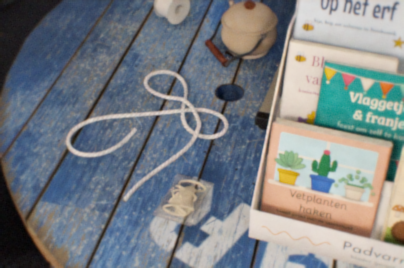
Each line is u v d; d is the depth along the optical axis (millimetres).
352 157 1110
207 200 1294
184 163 1377
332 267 1167
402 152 1081
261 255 1188
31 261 2121
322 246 1168
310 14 1120
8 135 1450
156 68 1643
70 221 1256
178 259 1183
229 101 1541
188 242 1213
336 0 1095
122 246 1208
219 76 1614
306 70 1129
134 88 1580
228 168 1364
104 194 1310
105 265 1175
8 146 1422
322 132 1114
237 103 1531
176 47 1715
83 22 1814
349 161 1116
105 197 1303
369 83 1089
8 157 1394
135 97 1552
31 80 1607
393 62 1073
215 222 1250
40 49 1712
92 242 1216
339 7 1098
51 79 1610
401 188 1098
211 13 1846
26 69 1643
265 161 1200
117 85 1589
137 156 1395
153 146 1418
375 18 1086
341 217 1168
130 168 1367
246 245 1207
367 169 1111
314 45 1110
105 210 1277
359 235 1172
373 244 1119
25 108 1523
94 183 1334
